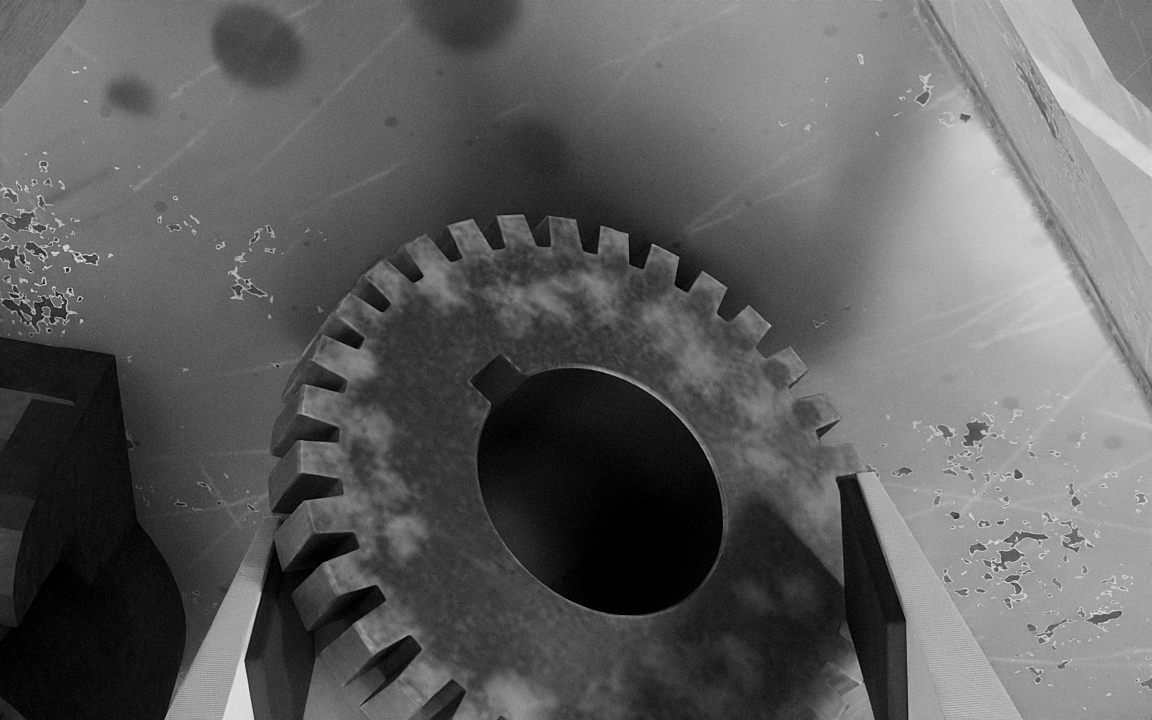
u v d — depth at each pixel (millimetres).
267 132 255
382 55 242
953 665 167
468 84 239
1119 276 237
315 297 268
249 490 293
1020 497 240
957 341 231
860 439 245
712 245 238
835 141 224
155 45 255
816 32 217
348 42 243
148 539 307
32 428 278
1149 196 987
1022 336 227
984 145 216
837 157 225
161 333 283
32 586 267
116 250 277
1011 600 249
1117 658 247
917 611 177
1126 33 743
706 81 226
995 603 250
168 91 258
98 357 289
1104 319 222
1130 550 237
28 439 276
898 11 212
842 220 229
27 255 284
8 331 295
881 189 224
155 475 300
